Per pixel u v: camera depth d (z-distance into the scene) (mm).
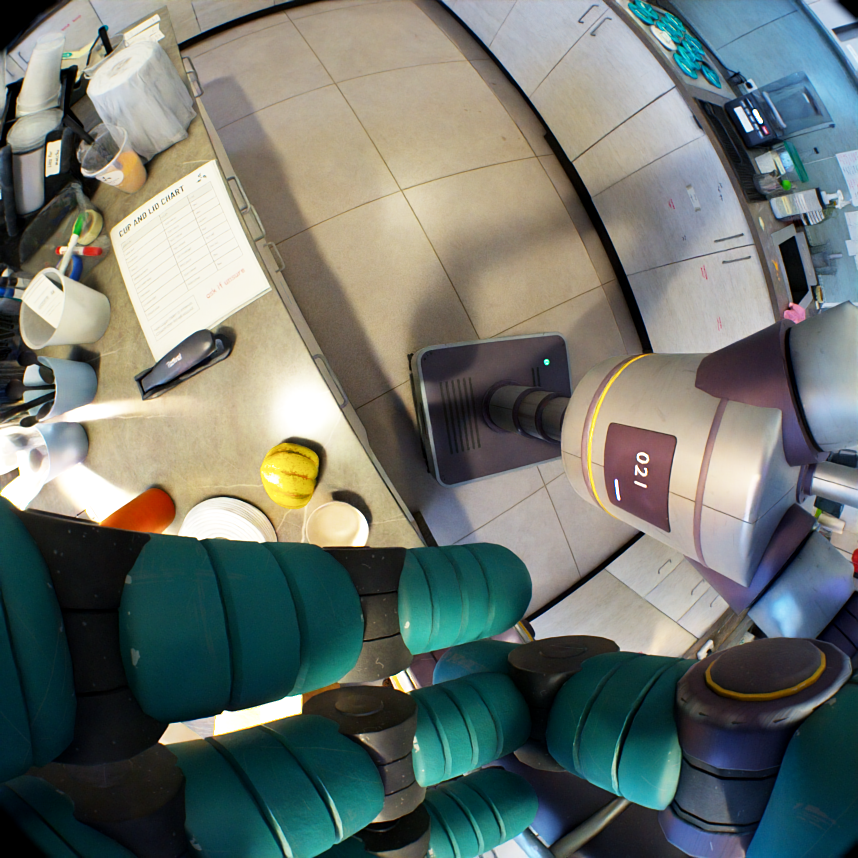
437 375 1181
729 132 663
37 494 354
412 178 1275
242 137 1013
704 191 860
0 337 238
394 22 1003
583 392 606
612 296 1646
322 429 510
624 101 847
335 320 1314
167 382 389
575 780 80
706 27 490
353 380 1377
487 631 69
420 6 992
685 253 1132
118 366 393
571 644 80
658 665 51
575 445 600
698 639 1102
